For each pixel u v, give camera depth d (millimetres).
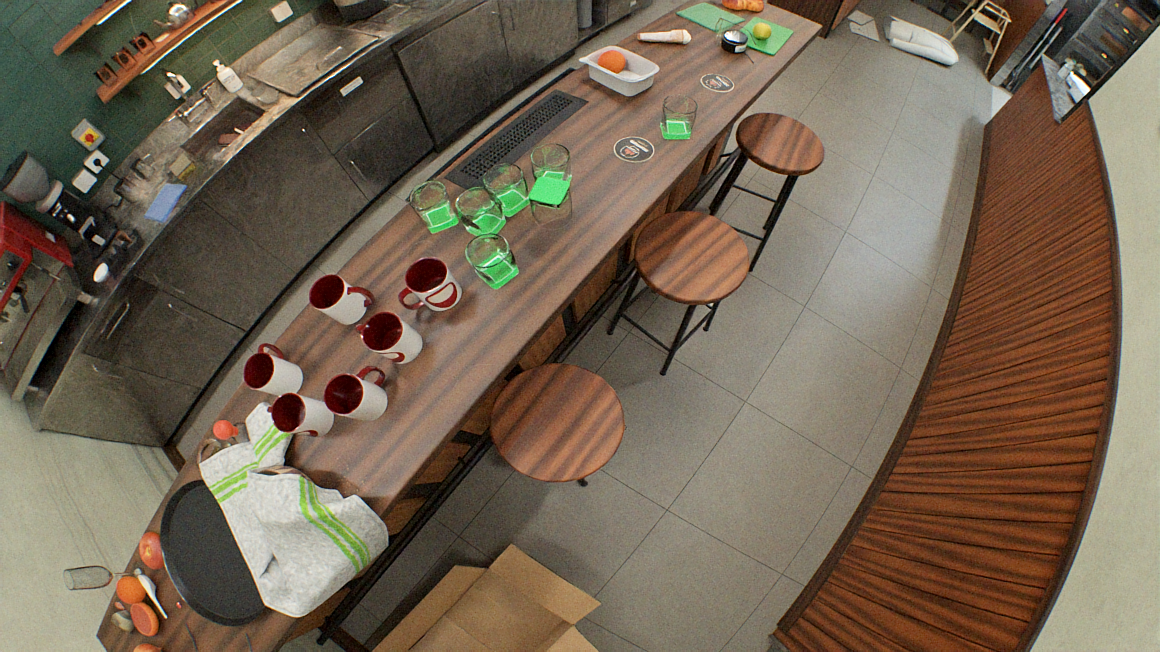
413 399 786
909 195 2230
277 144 1415
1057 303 1088
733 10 1250
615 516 1673
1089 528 557
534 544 1635
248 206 1478
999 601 666
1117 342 724
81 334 1016
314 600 645
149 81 1080
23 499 645
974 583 788
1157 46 595
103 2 648
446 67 1855
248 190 1431
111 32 785
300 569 647
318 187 1747
